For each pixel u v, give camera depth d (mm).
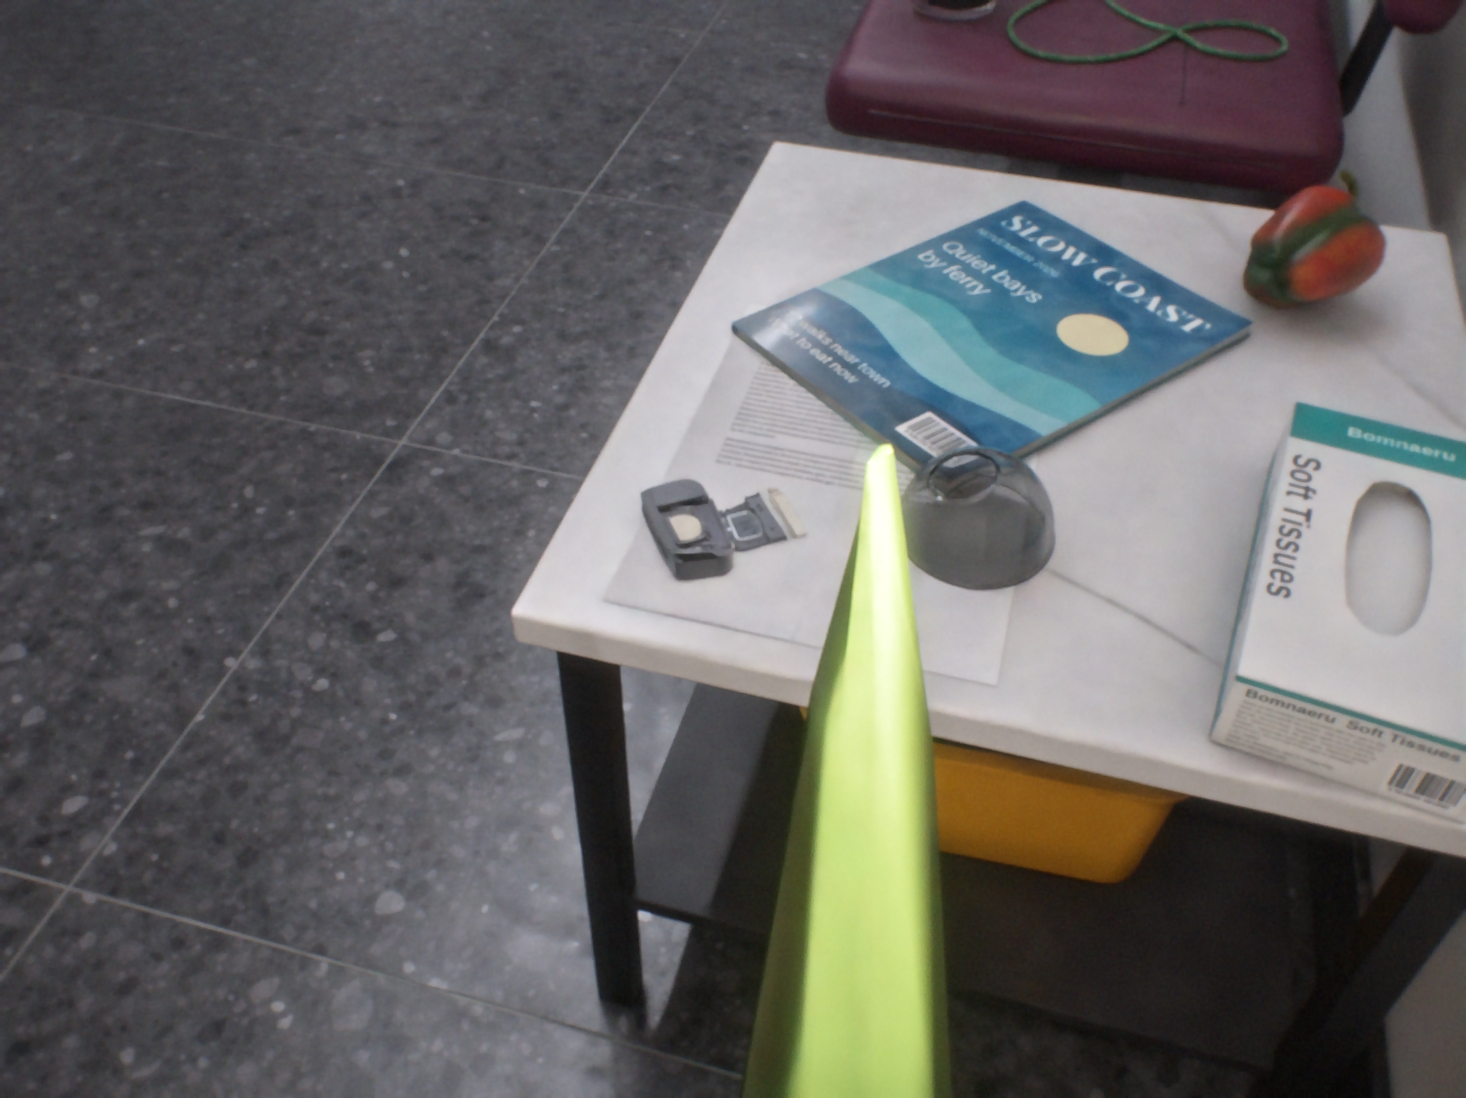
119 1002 998
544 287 1723
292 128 2040
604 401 1546
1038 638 677
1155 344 855
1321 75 1154
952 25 1224
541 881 1076
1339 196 867
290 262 1759
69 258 1758
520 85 2162
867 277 910
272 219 1840
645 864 933
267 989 1006
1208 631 682
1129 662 666
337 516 1395
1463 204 1087
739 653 667
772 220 982
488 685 1227
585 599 694
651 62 2233
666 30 2330
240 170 1941
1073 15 1244
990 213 993
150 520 1387
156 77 2163
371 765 1159
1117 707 644
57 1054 968
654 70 2210
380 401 1541
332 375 1577
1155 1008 859
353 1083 954
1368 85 1542
